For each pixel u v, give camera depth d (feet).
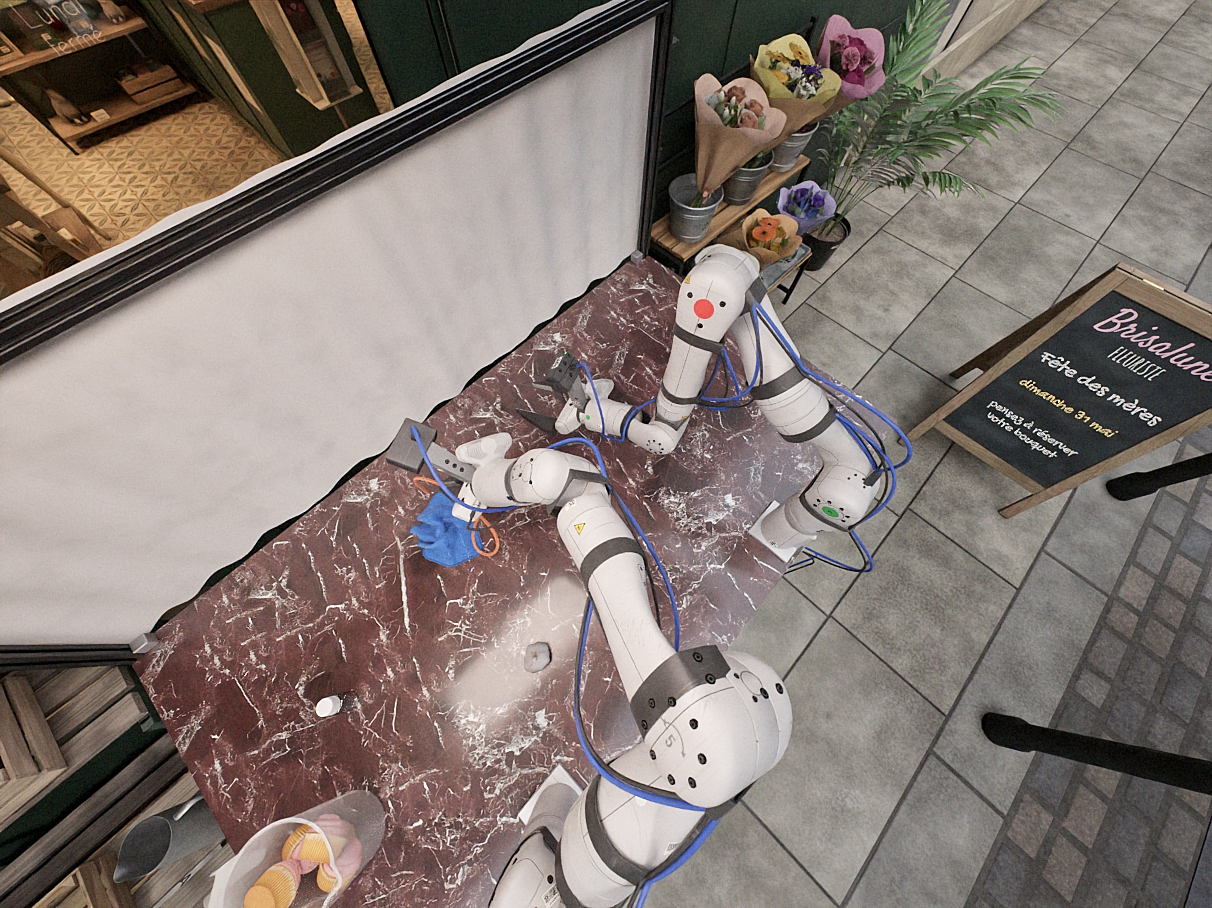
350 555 3.196
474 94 2.158
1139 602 5.800
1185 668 5.481
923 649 5.533
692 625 3.011
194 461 2.440
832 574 5.918
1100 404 4.967
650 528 3.297
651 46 2.975
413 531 3.158
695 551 3.226
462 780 2.634
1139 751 3.731
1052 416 5.316
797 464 3.529
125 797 4.526
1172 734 5.168
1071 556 6.045
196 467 2.472
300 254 2.165
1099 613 5.734
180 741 2.707
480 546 3.219
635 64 2.989
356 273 2.447
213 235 1.770
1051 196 9.264
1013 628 5.648
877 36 4.699
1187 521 6.289
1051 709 5.267
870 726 5.177
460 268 2.961
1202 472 5.502
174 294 1.894
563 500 1.706
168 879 3.569
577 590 3.104
